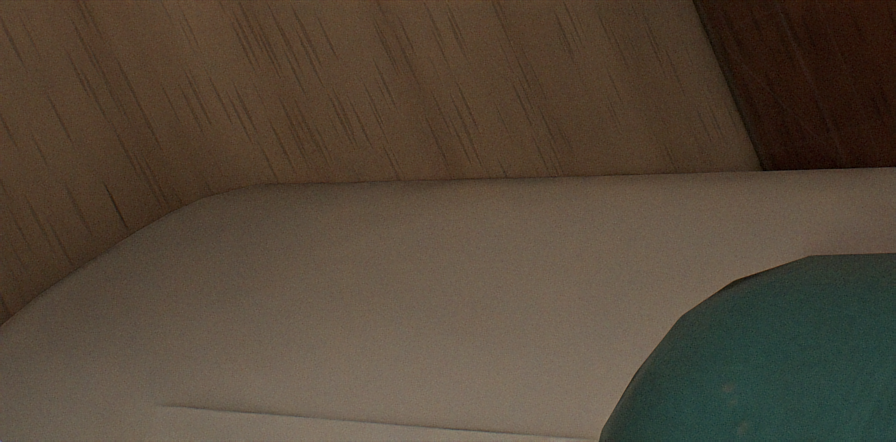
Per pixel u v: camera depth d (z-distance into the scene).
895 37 0.243
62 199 0.200
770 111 0.258
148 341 0.173
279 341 0.164
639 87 0.253
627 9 0.253
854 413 0.067
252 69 0.216
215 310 0.173
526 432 0.142
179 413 0.163
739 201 0.160
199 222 0.193
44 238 0.198
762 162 0.264
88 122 0.203
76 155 0.201
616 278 0.153
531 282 0.157
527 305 0.154
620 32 0.252
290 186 0.199
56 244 0.199
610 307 0.149
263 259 0.179
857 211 0.151
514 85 0.240
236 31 0.215
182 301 0.176
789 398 0.069
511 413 0.144
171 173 0.209
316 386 0.157
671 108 0.257
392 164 0.227
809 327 0.071
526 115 0.241
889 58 0.245
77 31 0.202
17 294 0.196
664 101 0.256
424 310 0.159
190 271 0.182
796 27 0.250
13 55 0.197
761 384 0.069
